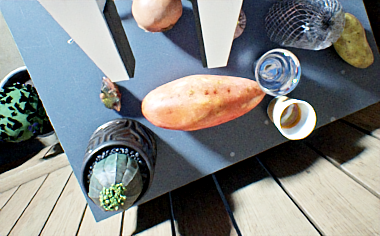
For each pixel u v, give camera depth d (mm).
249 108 498
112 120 520
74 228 681
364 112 698
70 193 865
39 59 505
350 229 420
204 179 677
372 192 478
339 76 566
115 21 110
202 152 549
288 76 513
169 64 529
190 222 556
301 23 549
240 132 553
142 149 447
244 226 498
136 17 464
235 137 553
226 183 631
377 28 972
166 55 528
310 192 516
